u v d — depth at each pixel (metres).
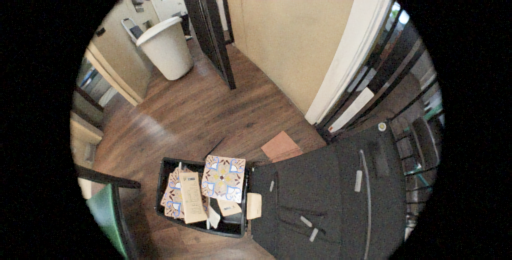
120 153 0.569
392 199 0.055
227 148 0.577
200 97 0.760
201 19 0.454
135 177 0.487
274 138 0.579
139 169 0.516
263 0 0.382
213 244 0.347
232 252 0.329
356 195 0.096
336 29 0.229
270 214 0.233
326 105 0.449
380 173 0.079
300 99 0.611
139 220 0.350
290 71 0.564
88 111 0.555
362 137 0.112
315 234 0.116
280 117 0.647
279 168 0.256
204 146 0.587
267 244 0.200
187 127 0.649
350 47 0.219
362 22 0.143
